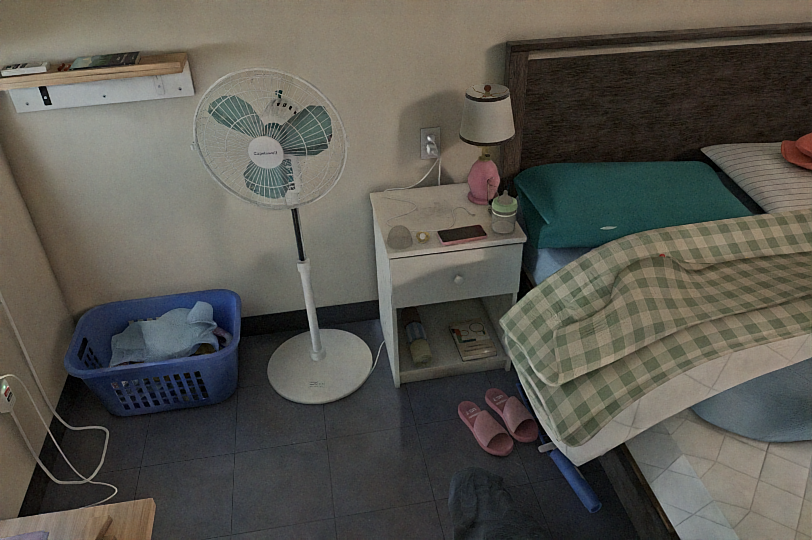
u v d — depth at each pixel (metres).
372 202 2.216
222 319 2.413
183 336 2.175
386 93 2.100
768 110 2.341
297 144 1.675
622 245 1.621
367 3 1.929
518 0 2.005
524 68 2.063
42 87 1.867
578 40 2.038
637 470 1.583
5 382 1.742
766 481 1.256
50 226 2.145
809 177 2.068
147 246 2.255
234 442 2.111
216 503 1.917
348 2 1.917
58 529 1.028
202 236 2.273
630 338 1.367
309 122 1.641
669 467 1.413
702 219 1.890
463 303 2.579
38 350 2.048
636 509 1.549
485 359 2.303
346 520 1.859
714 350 1.328
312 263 2.423
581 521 1.834
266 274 2.413
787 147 2.132
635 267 1.471
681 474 1.365
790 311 1.385
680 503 1.382
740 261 1.607
